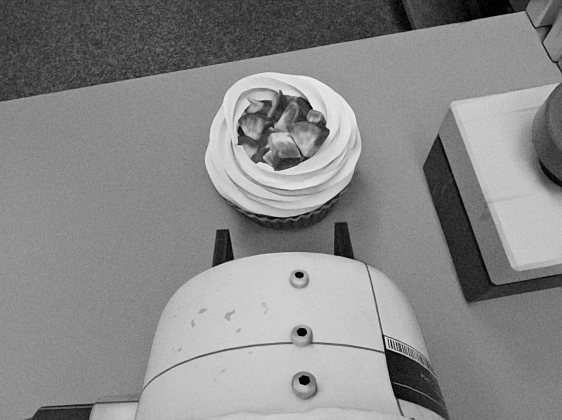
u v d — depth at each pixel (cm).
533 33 25.3
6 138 24.7
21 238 22.2
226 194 19.0
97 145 24.1
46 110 25.3
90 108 25.2
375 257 20.7
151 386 10.6
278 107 18.5
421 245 20.8
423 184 22.0
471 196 17.1
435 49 25.3
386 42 25.7
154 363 11.1
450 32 25.7
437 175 20.3
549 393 18.0
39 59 124.1
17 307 20.8
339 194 19.1
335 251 15.6
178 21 126.5
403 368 10.1
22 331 20.4
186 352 10.5
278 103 18.5
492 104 17.3
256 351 9.8
